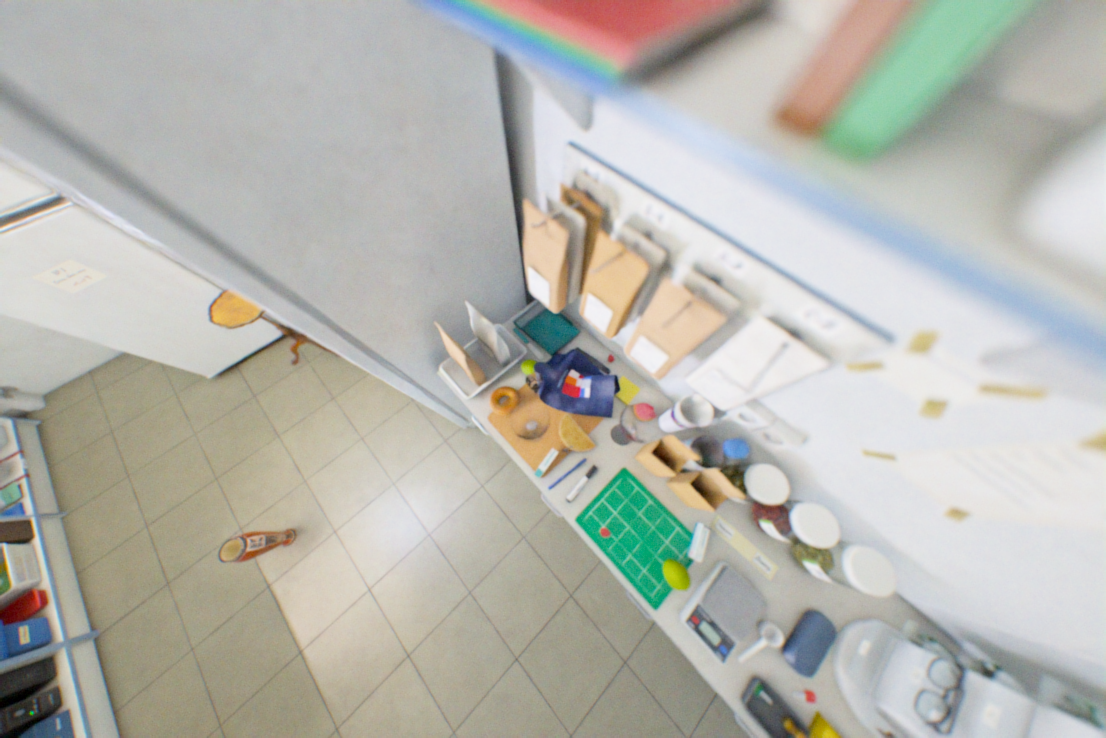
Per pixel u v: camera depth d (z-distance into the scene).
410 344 0.783
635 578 0.671
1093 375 0.211
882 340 0.346
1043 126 0.189
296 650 1.307
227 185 0.349
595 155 0.482
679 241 0.459
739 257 0.406
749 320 0.461
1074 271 0.139
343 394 1.794
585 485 0.754
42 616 1.269
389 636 1.330
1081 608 0.395
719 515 0.728
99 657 1.292
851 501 0.582
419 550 1.466
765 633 0.631
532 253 0.578
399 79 0.390
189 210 0.342
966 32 0.124
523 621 1.355
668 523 0.717
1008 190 0.163
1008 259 0.142
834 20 0.145
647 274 0.516
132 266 1.244
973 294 0.149
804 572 0.681
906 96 0.145
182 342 1.556
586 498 0.741
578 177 0.525
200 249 0.372
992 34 0.120
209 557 1.447
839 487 0.581
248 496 1.559
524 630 1.342
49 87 0.241
